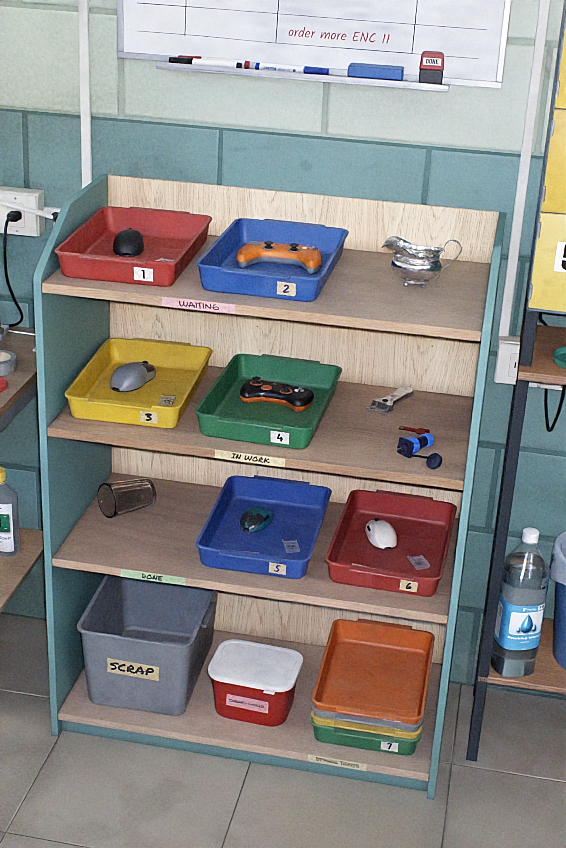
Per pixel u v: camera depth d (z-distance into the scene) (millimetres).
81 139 2524
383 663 2753
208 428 2347
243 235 2492
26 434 2840
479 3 2275
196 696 2713
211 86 2441
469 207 2440
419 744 2603
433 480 2258
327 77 2325
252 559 2426
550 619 2777
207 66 2359
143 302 2225
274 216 2507
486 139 2382
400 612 2383
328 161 2456
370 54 2348
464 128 2381
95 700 2665
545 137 2359
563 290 2203
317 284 2200
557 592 2564
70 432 2361
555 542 2558
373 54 2347
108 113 2501
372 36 2334
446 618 2369
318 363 2572
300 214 2495
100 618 2731
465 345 2540
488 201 2428
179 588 2867
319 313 2171
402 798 2545
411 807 2523
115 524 2614
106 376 2586
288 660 2655
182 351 2631
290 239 2477
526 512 2681
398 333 2557
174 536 2581
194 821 2461
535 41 2285
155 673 2600
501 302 2505
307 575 2471
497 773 2624
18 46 2481
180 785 2551
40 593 3013
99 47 2451
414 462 2305
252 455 2307
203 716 2654
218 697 2627
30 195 2558
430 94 2368
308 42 2361
